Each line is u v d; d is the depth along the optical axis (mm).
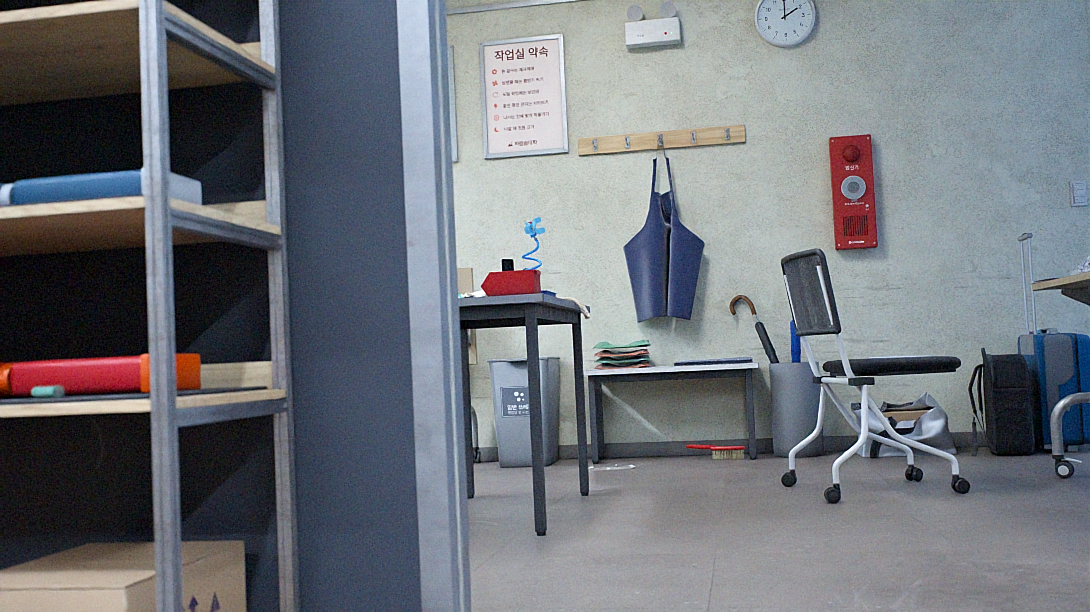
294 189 1589
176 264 1619
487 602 2369
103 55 1416
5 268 1670
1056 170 5253
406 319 1550
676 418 5539
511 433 5323
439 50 1618
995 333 5274
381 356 1555
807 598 2266
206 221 1324
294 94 1595
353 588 1549
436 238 1545
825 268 3680
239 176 1606
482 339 5740
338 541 1555
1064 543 2731
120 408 1222
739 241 5516
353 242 1569
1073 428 4812
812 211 5456
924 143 5370
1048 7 5289
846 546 2829
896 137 5395
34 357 1655
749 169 5521
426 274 1546
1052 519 3095
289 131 1594
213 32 1369
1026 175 5277
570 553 2915
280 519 1520
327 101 1585
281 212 1543
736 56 5555
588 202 5666
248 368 1544
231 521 1586
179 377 1386
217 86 1618
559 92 5709
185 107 1626
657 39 5558
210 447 1597
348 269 1569
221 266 1605
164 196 1236
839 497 3602
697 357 5531
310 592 1560
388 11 1573
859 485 4038
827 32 5477
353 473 1555
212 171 1614
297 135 1591
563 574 2636
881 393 5360
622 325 5608
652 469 4935
